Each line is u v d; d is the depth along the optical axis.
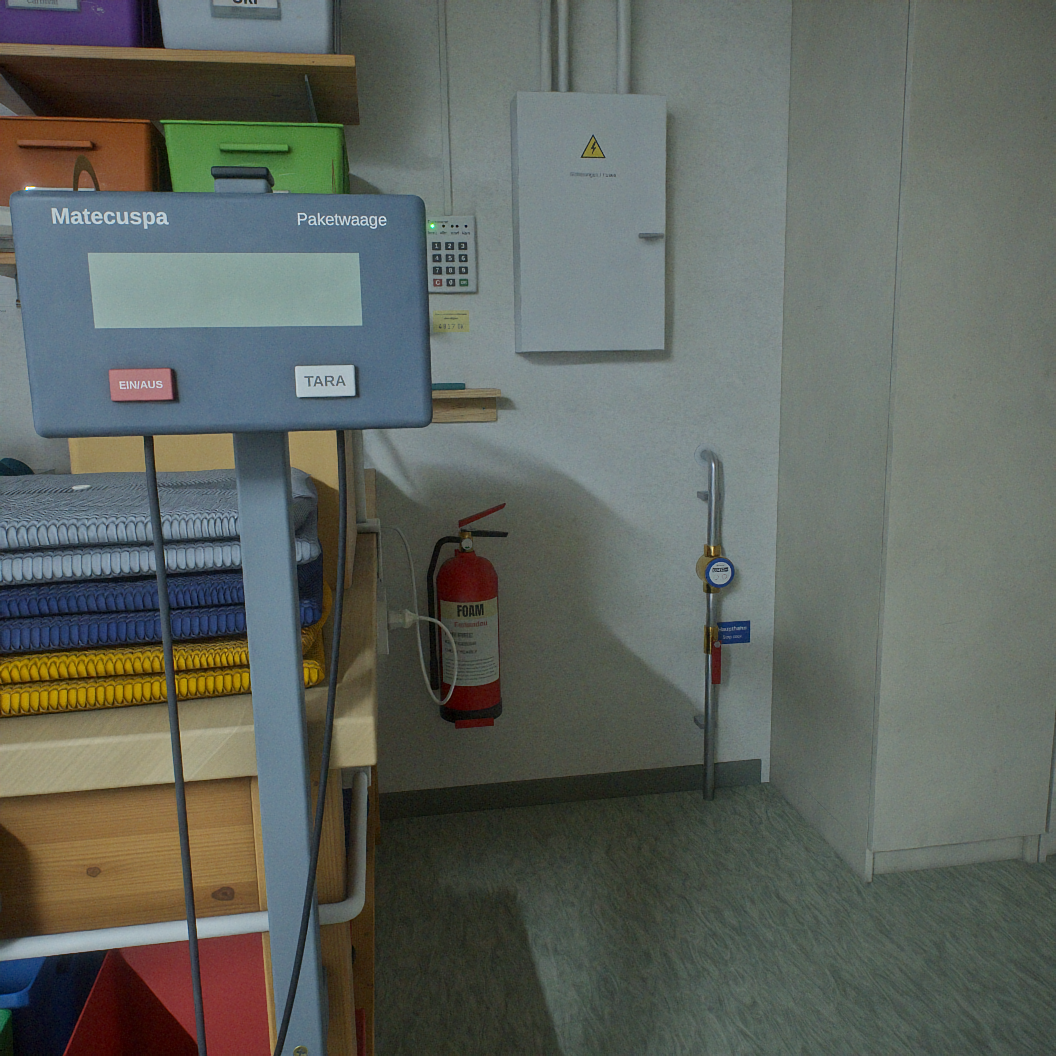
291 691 0.572
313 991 0.608
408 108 2.051
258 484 0.547
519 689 2.326
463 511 2.225
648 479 2.289
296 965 0.546
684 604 2.361
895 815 1.961
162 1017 1.175
